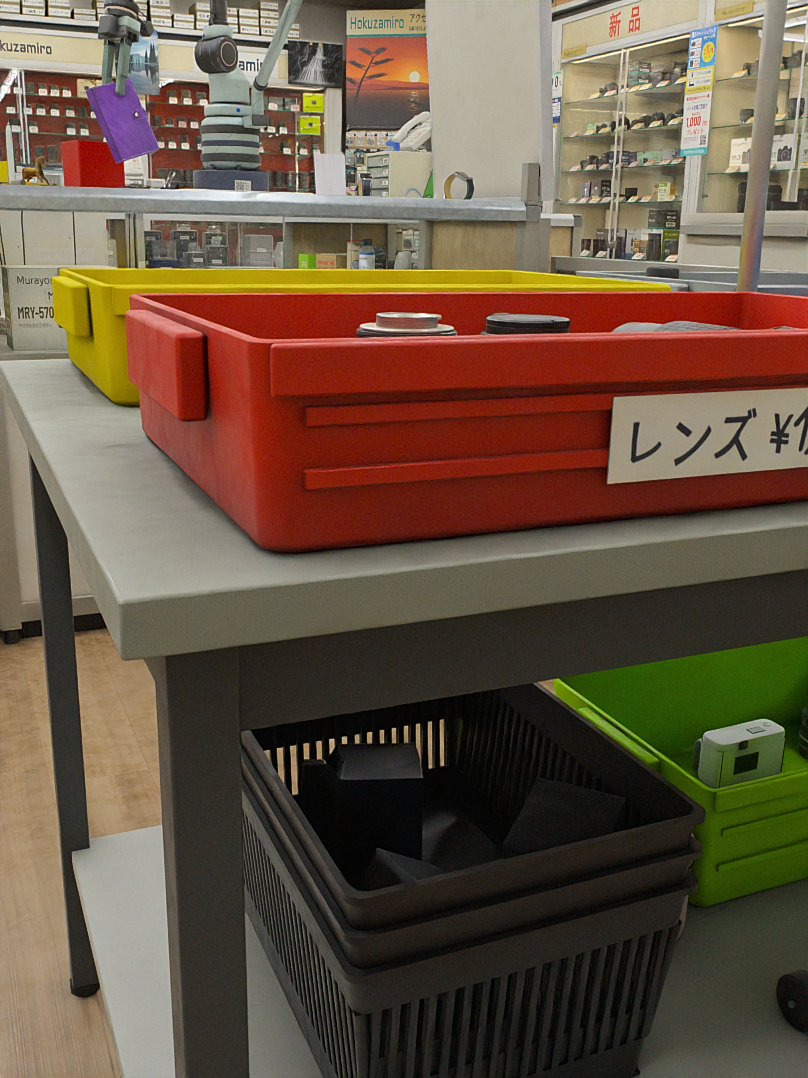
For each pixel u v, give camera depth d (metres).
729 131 5.405
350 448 0.438
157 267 5.777
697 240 3.235
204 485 0.529
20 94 7.188
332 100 7.911
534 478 0.479
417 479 0.450
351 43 7.815
